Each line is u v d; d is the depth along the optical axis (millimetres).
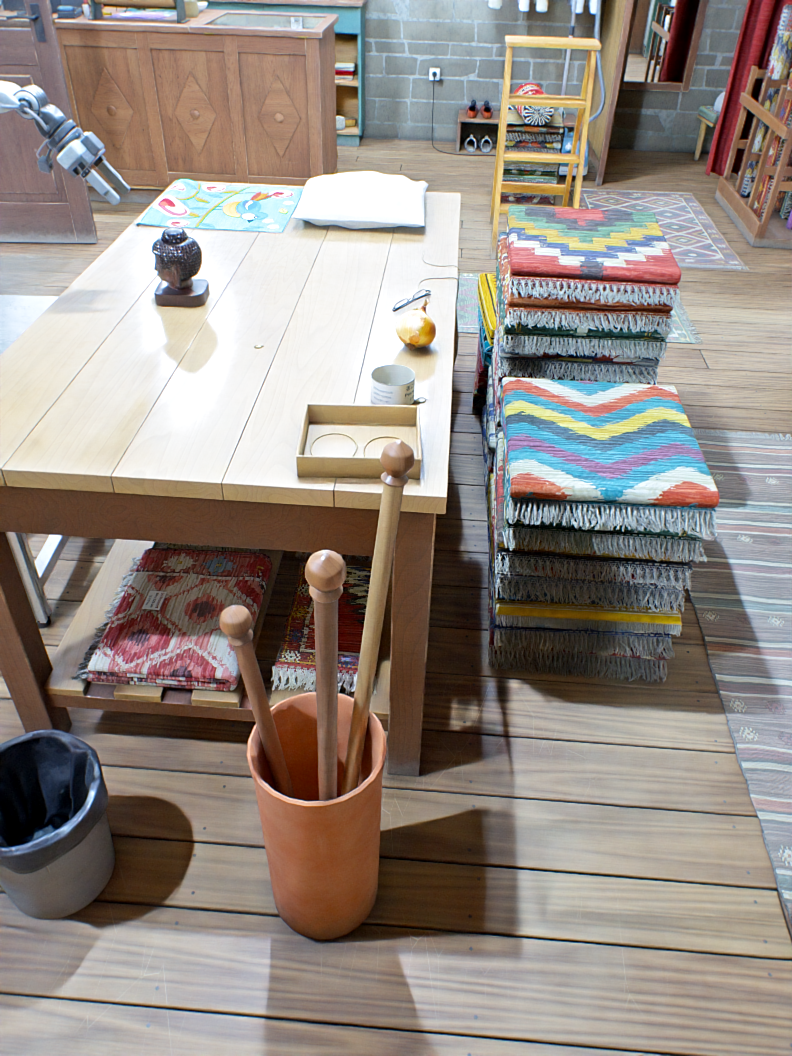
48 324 1745
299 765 1475
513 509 1763
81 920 1535
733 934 1544
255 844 1664
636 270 2121
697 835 1703
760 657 2096
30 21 3669
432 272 2028
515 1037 1398
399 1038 1391
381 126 6130
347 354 1669
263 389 1547
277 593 2246
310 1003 1432
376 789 1304
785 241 4478
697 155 5886
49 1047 1368
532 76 5853
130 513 1423
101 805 1448
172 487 1321
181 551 2007
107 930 1522
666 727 1920
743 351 3491
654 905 1584
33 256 4145
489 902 1581
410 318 1641
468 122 6070
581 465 1812
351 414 1442
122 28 4248
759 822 1730
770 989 1468
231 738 1865
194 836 1674
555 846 1676
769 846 1682
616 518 1758
